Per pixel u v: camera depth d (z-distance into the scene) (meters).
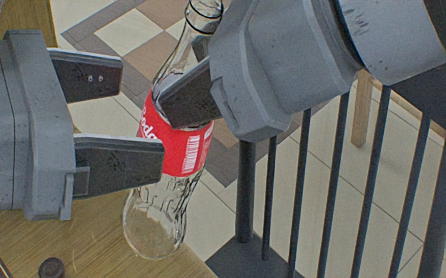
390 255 1.826
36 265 0.841
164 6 2.741
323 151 2.115
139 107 2.324
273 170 1.145
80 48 2.589
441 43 0.334
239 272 1.204
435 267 0.922
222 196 2.019
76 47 2.595
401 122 2.179
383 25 0.336
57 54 0.457
